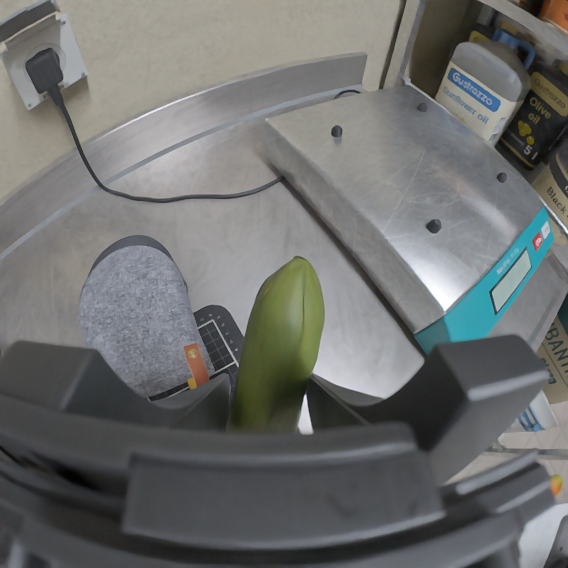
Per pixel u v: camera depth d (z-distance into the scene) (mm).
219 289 318
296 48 408
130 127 339
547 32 211
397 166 308
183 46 309
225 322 300
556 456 520
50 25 150
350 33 424
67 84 220
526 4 289
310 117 341
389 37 469
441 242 266
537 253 292
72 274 319
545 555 138
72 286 312
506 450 776
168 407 65
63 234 344
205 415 89
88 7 184
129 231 347
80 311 268
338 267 334
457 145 340
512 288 266
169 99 372
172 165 399
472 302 245
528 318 312
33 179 290
